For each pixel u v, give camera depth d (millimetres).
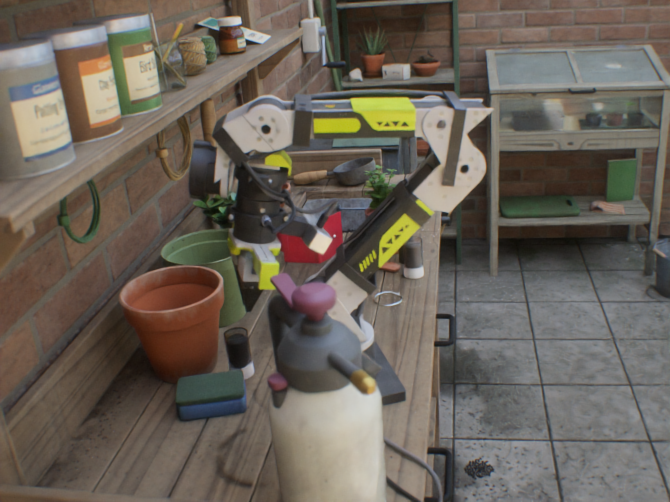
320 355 679
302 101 863
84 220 1067
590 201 3350
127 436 949
